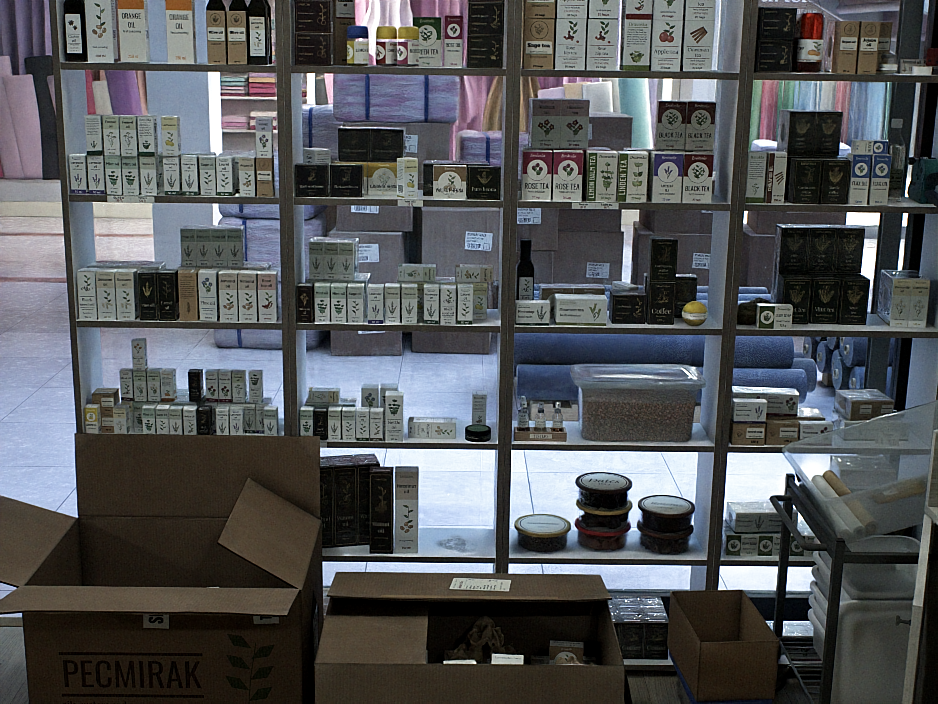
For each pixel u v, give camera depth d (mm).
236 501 3392
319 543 3348
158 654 3001
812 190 3257
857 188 3257
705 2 3145
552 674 2830
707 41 3166
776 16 3154
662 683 3547
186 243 3355
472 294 3317
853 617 3028
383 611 3097
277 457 3370
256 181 3259
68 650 2996
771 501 3289
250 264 3420
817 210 3256
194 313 3318
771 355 5871
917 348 3522
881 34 3244
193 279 3296
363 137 3281
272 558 3030
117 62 3209
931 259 3427
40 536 3228
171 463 3370
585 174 3300
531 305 3322
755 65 3201
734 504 3559
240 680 3020
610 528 3529
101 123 3202
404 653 2885
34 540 3198
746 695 3190
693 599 3443
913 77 3176
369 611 3096
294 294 3299
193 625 2983
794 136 3299
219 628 2986
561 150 3273
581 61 3175
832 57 3276
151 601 2822
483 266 3381
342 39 3283
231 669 3013
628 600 3707
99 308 3313
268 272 3311
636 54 3169
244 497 3247
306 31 3157
